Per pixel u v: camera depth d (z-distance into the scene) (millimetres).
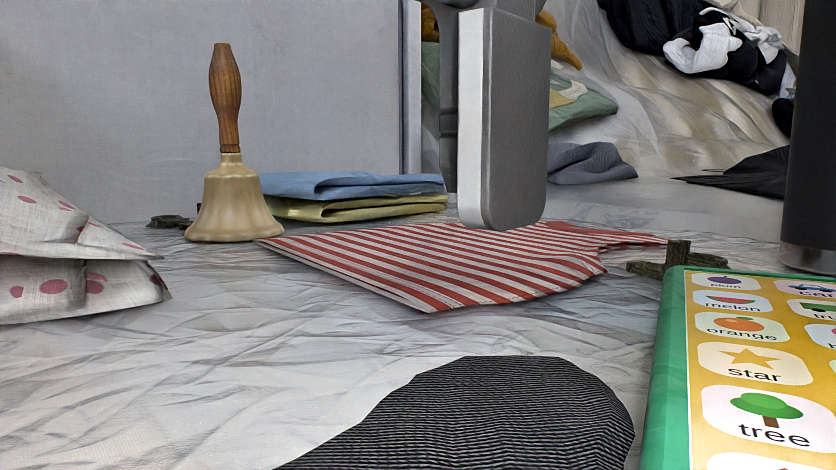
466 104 94
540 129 106
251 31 647
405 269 319
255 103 660
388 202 566
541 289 281
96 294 254
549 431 130
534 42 101
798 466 92
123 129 575
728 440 101
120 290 262
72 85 542
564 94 888
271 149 680
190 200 627
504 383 157
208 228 443
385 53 765
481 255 360
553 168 697
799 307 183
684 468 90
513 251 372
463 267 324
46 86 530
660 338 155
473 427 133
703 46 1306
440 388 156
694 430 104
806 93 314
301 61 690
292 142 696
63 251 226
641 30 1379
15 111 518
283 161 691
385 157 787
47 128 535
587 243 402
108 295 256
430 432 131
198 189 631
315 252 367
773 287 209
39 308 236
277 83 674
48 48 526
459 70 94
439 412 141
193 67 611
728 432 103
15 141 521
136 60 574
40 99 528
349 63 733
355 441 129
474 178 95
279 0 663
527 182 104
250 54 649
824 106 303
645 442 103
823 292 202
